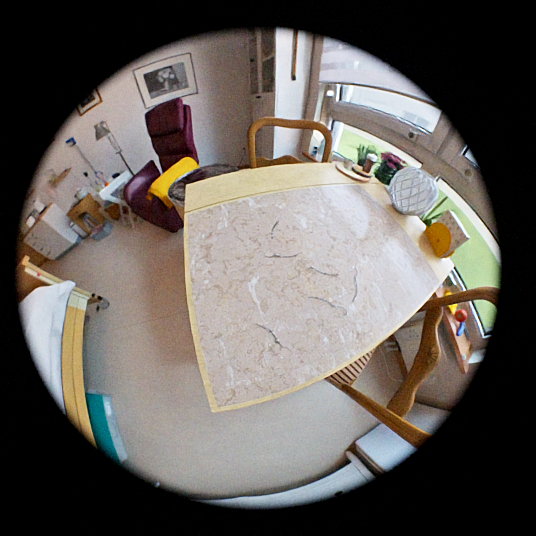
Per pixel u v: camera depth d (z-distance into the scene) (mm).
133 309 969
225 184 455
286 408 645
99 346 782
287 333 227
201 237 335
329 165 543
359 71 251
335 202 392
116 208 1415
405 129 345
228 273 285
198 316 244
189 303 257
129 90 545
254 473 398
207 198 418
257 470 412
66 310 508
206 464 423
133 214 1626
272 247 312
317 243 315
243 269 288
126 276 1127
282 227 340
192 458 439
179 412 617
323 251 303
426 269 268
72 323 526
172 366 775
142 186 1091
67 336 452
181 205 588
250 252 307
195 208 396
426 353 221
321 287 264
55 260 1365
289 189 426
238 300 258
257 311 247
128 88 521
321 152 989
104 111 574
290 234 329
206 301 258
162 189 796
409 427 109
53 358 287
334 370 191
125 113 735
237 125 1388
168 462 389
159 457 399
